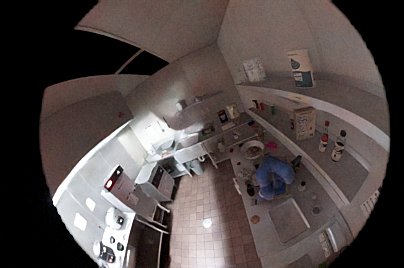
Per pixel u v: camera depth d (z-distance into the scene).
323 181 0.503
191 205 1.889
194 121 2.609
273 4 0.241
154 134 2.664
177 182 2.678
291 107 0.767
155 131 2.628
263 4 0.296
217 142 2.927
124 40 0.478
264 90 0.582
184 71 2.064
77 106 0.539
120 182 1.136
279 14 0.281
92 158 1.074
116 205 1.053
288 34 0.357
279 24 0.352
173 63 1.948
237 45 1.096
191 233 1.314
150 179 1.785
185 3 0.417
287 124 0.742
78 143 0.522
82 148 0.571
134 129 2.534
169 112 2.447
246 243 0.921
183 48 1.491
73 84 0.297
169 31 0.789
